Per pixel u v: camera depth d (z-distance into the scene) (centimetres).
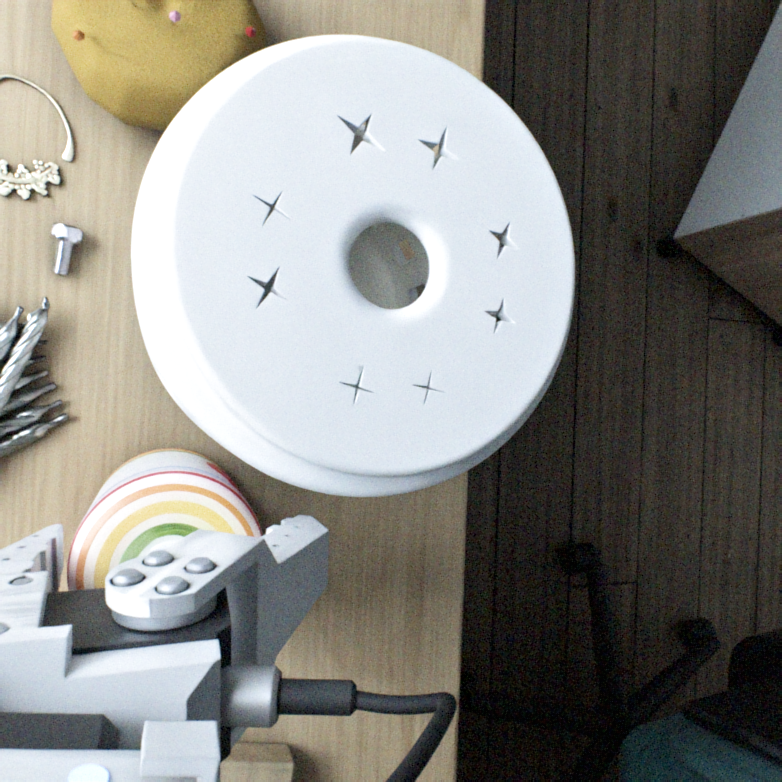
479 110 14.4
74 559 17.9
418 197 13.9
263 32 24.7
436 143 14.0
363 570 28.6
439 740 11.4
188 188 12.1
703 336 128.2
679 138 126.5
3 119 24.1
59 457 24.7
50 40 24.7
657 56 124.9
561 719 105.2
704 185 113.3
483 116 14.5
